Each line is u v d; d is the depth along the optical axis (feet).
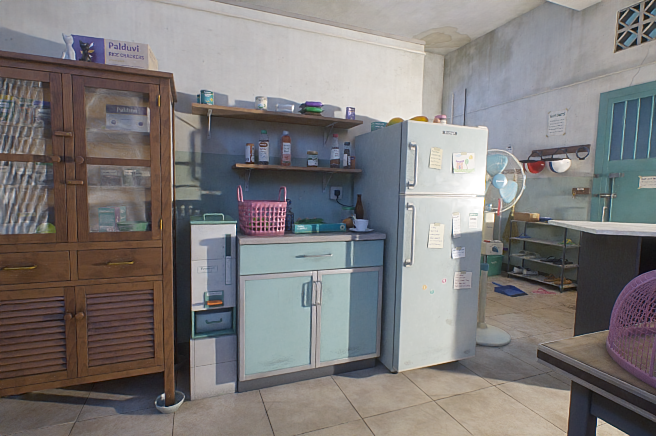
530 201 13.863
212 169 6.628
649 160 10.253
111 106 4.632
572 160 12.320
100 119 5.717
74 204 4.534
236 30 6.583
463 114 17.187
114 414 5.079
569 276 12.455
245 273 5.379
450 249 6.217
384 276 6.405
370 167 6.869
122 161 4.697
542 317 9.464
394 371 6.366
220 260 5.480
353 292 6.127
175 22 6.197
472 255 6.418
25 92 5.333
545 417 5.209
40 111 4.495
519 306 10.352
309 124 7.146
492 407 5.427
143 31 6.028
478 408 5.394
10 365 4.450
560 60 12.687
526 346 7.634
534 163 12.921
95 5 5.747
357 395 5.672
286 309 5.694
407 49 7.908
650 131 10.237
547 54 13.148
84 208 4.578
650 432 1.733
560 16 12.673
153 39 6.093
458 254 6.280
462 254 6.316
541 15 13.358
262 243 5.390
